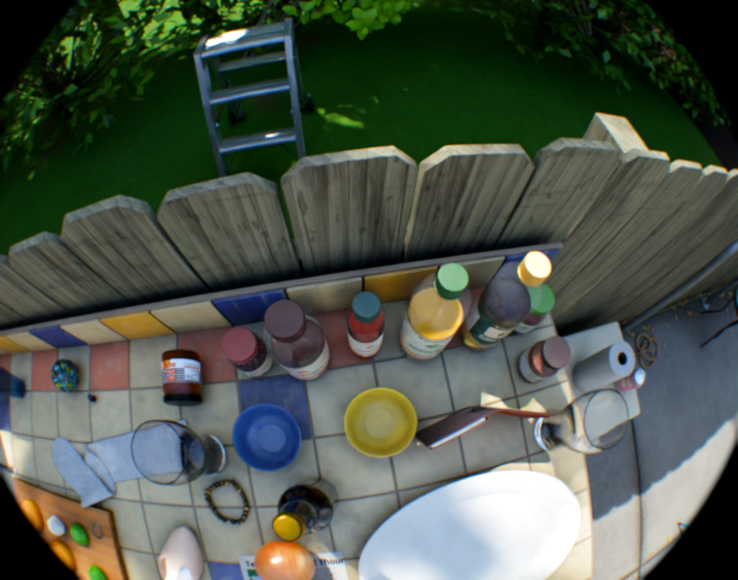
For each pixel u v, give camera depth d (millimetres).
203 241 421
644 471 1203
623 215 523
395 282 539
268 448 507
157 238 392
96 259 395
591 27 1811
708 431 1225
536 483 465
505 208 464
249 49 1883
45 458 462
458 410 537
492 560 424
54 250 349
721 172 405
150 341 577
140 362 561
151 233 380
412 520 455
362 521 467
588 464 1258
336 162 346
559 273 724
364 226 457
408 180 388
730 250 601
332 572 428
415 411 497
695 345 1453
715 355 1415
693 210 540
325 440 520
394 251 528
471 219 478
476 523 455
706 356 1419
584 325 1356
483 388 550
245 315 558
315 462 505
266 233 433
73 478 454
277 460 492
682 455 1199
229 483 480
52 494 417
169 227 381
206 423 524
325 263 526
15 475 427
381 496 484
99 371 550
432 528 455
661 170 402
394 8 1665
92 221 330
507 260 534
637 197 472
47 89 1559
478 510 464
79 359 557
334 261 525
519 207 466
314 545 449
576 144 358
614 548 1048
